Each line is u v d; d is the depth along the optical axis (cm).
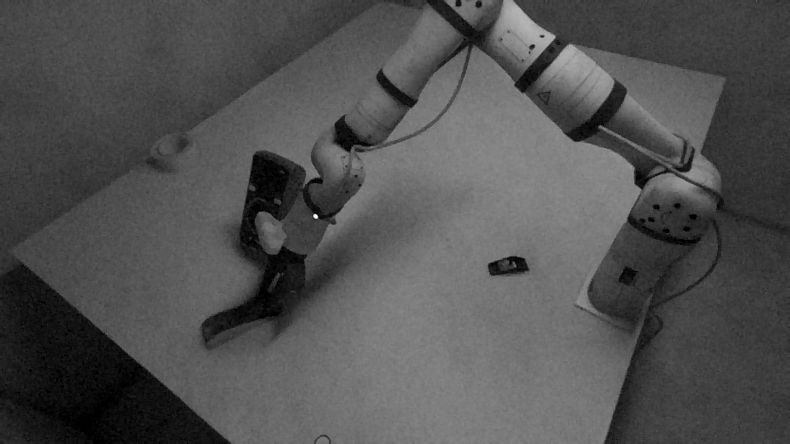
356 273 91.4
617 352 77.3
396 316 84.3
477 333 81.0
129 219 105.6
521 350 78.4
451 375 76.2
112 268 96.1
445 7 54.8
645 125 59.1
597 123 56.8
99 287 92.9
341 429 71.4
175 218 104.9
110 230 103.6
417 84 59.9
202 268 94.6
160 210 107.0
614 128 58.4
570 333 80.0
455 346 79.6
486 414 71.7
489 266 90.5
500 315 83.2
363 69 145.0
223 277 92.7
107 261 97.4
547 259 91.0
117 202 109.7
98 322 87.3
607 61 139.4
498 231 96.6
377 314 84.8
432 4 55.3
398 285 88.9
